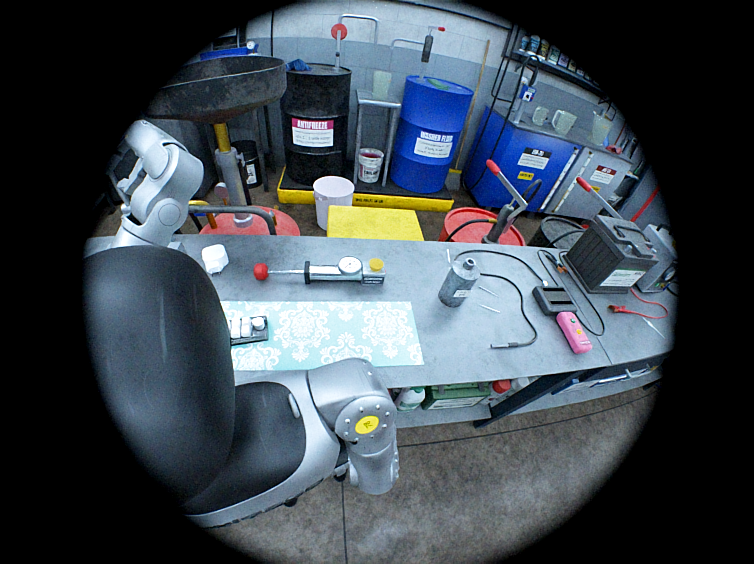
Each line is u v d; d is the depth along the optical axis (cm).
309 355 53.6
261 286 63.2
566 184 243.5
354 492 106.8
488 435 129.7
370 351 56.1
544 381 86.9
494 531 100.9
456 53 205.4
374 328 59.9
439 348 59.0
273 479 20.2
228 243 71.0
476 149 241.0
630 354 65.1
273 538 90.4
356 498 105.4
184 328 10.1
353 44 195.0
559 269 81.7
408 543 96.0
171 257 12.5
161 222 26.8
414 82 183.6
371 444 29.5
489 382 127.8
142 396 7.5
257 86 52.7
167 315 9.7
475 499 109.7
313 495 103.8
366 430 27.0
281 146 257.2
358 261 65.3
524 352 61.3
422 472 115.4
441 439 126.1
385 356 55.8
